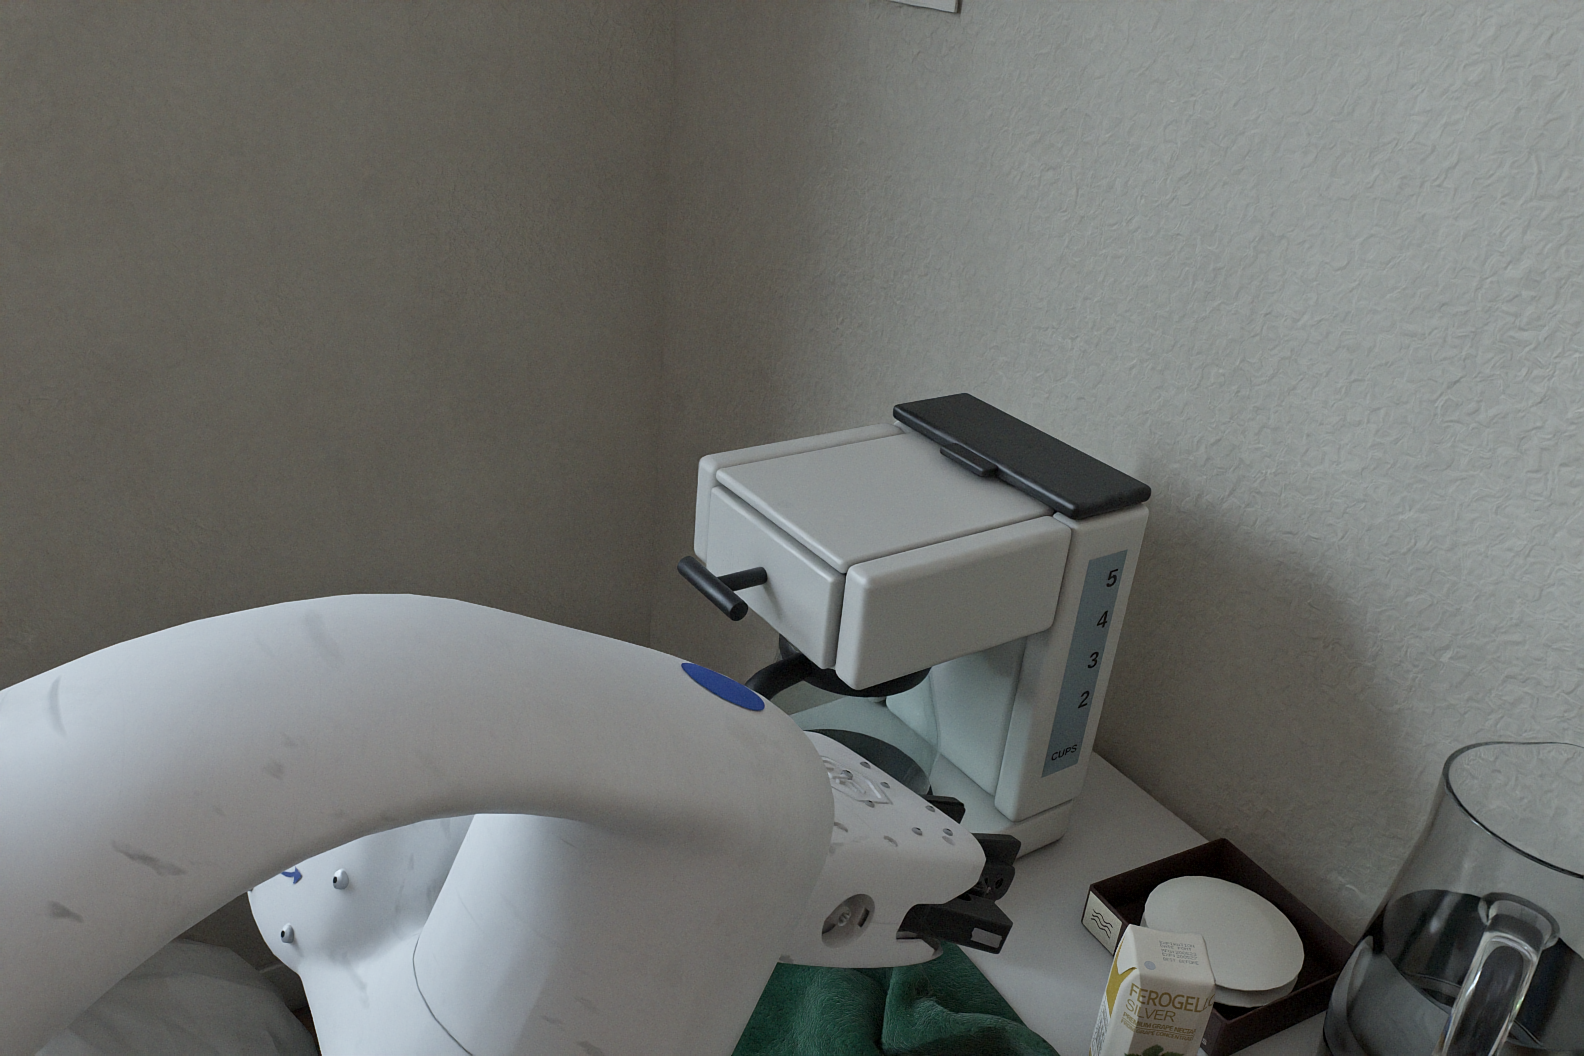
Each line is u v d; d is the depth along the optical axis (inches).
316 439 50.61
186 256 45.12
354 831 7.62
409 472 53.41
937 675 32.66
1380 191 26.77
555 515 58.30
